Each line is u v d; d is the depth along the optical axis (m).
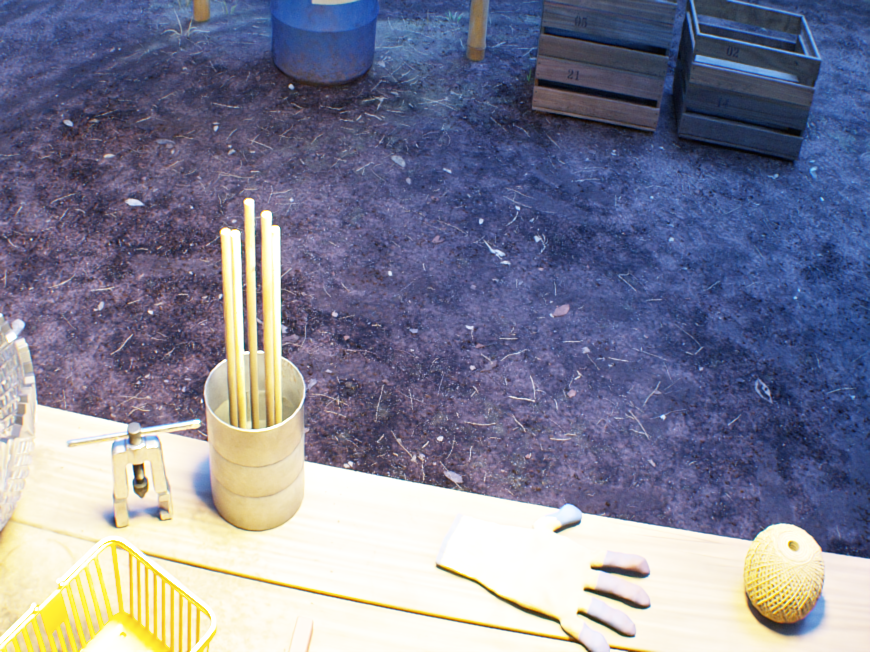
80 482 1.056
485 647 0.961
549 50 3.370
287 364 1.041
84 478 1.061
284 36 3.441
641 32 3.293
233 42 3.697
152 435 0.992
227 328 0.968
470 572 1.014
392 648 0.951
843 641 0.992
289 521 1.050
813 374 2.636
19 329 2.484
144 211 2.889
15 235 2.760
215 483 1.029
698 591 1.028
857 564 1.067
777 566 0.972
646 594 1.009
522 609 0.997
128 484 1.005
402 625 0.971
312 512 1.061
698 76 3.335
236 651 0.931
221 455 0.998
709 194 3.226
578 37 3.521
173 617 0.890
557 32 3.533
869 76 4.064
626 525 1.085
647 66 3.348
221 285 2.681
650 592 1.023
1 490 0.898
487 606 0.996
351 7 3.375
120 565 0.986
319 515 1.059
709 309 2.795
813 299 2.876
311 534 1.040
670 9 3.239
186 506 1.049
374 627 0.967
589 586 1.013
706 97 3.369
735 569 1.052
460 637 0.967
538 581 1.000
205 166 3.083
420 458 2.306
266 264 0.908
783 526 1.007
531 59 3.793
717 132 3.425
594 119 3.470
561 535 1.069
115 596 0.959
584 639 0.966
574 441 2.387
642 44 3.537
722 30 3.574
